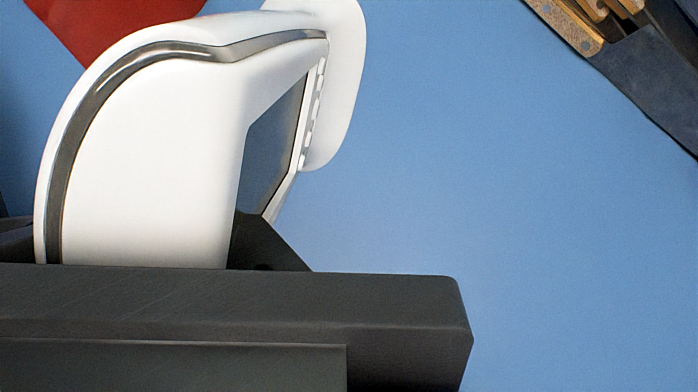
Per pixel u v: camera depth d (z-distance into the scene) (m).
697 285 0.460
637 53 0.439
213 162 0.069
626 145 0.465
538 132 0.448
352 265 0.399
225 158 0.070
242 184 0.092
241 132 0.072
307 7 0.156
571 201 0.446
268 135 0.105
